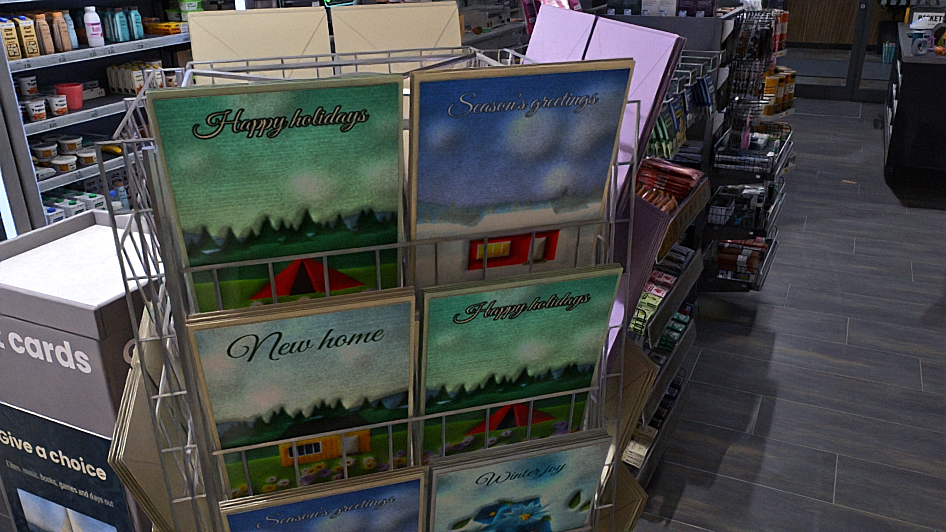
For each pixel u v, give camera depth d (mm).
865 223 5159
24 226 2865
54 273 974
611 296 522
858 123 7722
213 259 469
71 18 3557
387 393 526
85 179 3569
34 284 944
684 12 3761
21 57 2997
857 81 8562
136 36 3502
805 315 3966
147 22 3715
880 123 7705
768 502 2689
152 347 712
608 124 481
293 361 483
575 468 572
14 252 1030
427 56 768
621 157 580
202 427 538
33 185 2873
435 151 460
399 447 569
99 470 935
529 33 3798
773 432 3059
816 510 2648
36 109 3098
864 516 2617
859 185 5906
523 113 459
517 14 8285
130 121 591
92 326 840
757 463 2885
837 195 5699
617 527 717
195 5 3746
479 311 498
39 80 3528
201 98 401
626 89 469
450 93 438
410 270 508
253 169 436
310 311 461
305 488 517
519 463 548
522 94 451
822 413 3171
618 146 554
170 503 564
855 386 3351
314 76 791
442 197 484
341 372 501
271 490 563
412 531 569
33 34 3029
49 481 996
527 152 479
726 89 3758
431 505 555
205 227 453
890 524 2580
